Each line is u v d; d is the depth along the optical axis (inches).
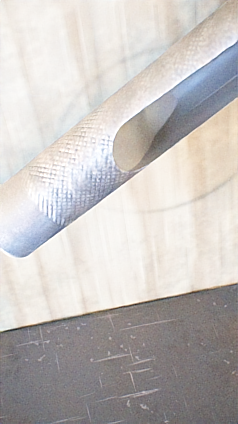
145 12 7.49
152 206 9.42
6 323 10.40
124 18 7.49
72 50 7.61
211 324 10.32
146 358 10.00
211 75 7.90
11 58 7.53
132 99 7.56
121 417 9.46
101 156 7.71
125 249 9.87
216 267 10.54
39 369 9.96
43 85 7.83
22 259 9.58
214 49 7.22
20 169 8.54
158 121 8.08
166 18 7.59
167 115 8.07
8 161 8.43
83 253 9.75
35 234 8.19
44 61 7.63
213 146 8.94
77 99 8.04
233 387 9.67
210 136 8.82
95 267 9.99
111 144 7.66
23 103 7.93
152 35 7.69
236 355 9.98
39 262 9.69
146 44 7.75
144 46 7.76
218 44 7.20
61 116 8.15
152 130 8.08
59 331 10.34
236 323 10.31
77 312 10.57
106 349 10.12
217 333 10.22
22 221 8.10
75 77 7.84
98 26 7.49
